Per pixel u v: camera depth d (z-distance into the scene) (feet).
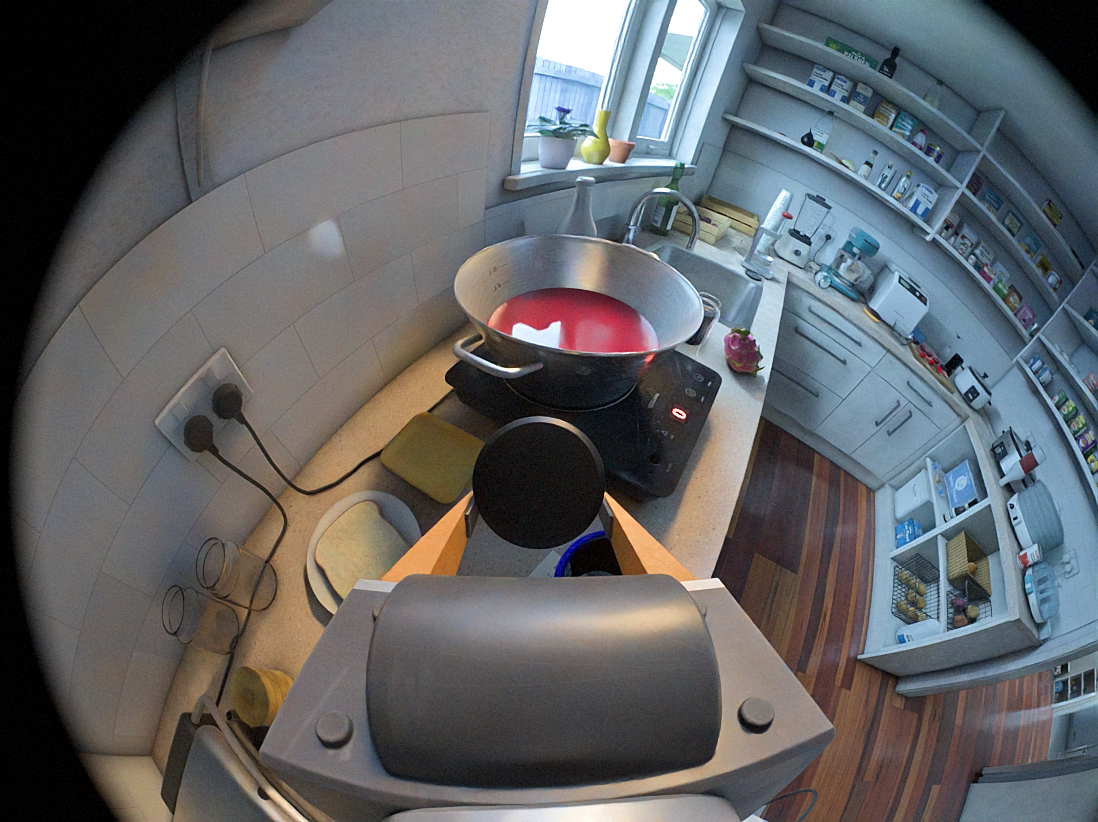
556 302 1.564
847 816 2.712
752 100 3.069
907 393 4.320
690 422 1.569
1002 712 3.704
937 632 3.249
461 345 0.971
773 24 1.540
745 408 2.029
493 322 1.397
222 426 0.693
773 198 4.459
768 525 5.212
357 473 1.294
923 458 4.849
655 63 1.500
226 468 0.778
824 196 3.942
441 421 1.314
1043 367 2.334
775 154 3.767
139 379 0.283
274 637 0.834
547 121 1.344
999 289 2.610
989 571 3.128
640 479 1.348
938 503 4.153
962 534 3.369
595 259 1.573
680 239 3.544
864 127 2.377
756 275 3.379
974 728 3.513
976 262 2.785
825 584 4.855
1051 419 2.494
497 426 1.580
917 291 3.617
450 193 1.151
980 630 2.268
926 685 3.399
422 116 0.710
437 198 1.110
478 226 1.474
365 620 0.172
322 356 1.075
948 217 2.618
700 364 1.826
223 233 0.368
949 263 3.381
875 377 4.502
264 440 0.942
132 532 0.331
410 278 1.305
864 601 4.826
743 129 3.622
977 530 3.280
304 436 1.166
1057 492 2.181
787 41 1.603
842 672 4.088
